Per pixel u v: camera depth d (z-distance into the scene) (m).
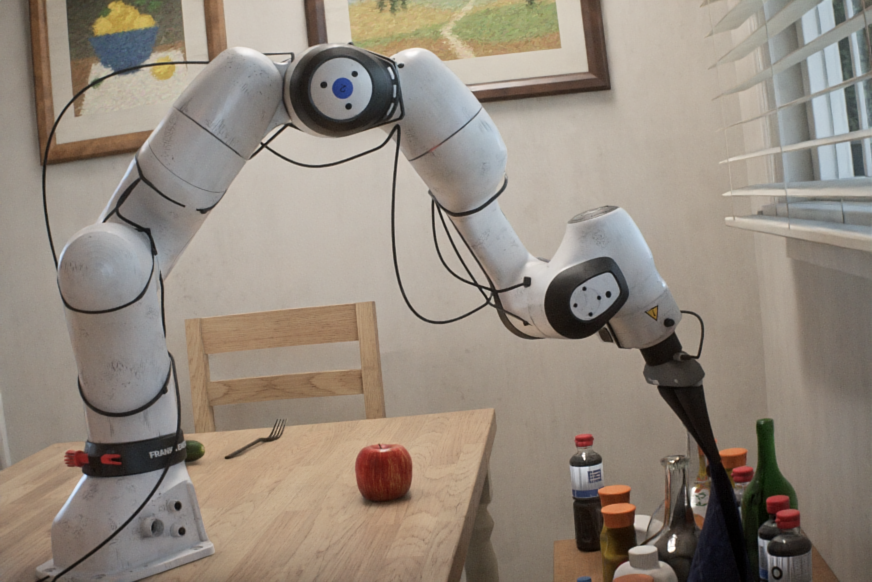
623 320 1.537
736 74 2.492
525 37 2.521
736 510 1.596
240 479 1.784
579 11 2.507
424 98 1.402
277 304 2.618
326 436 2.077
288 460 1.897
